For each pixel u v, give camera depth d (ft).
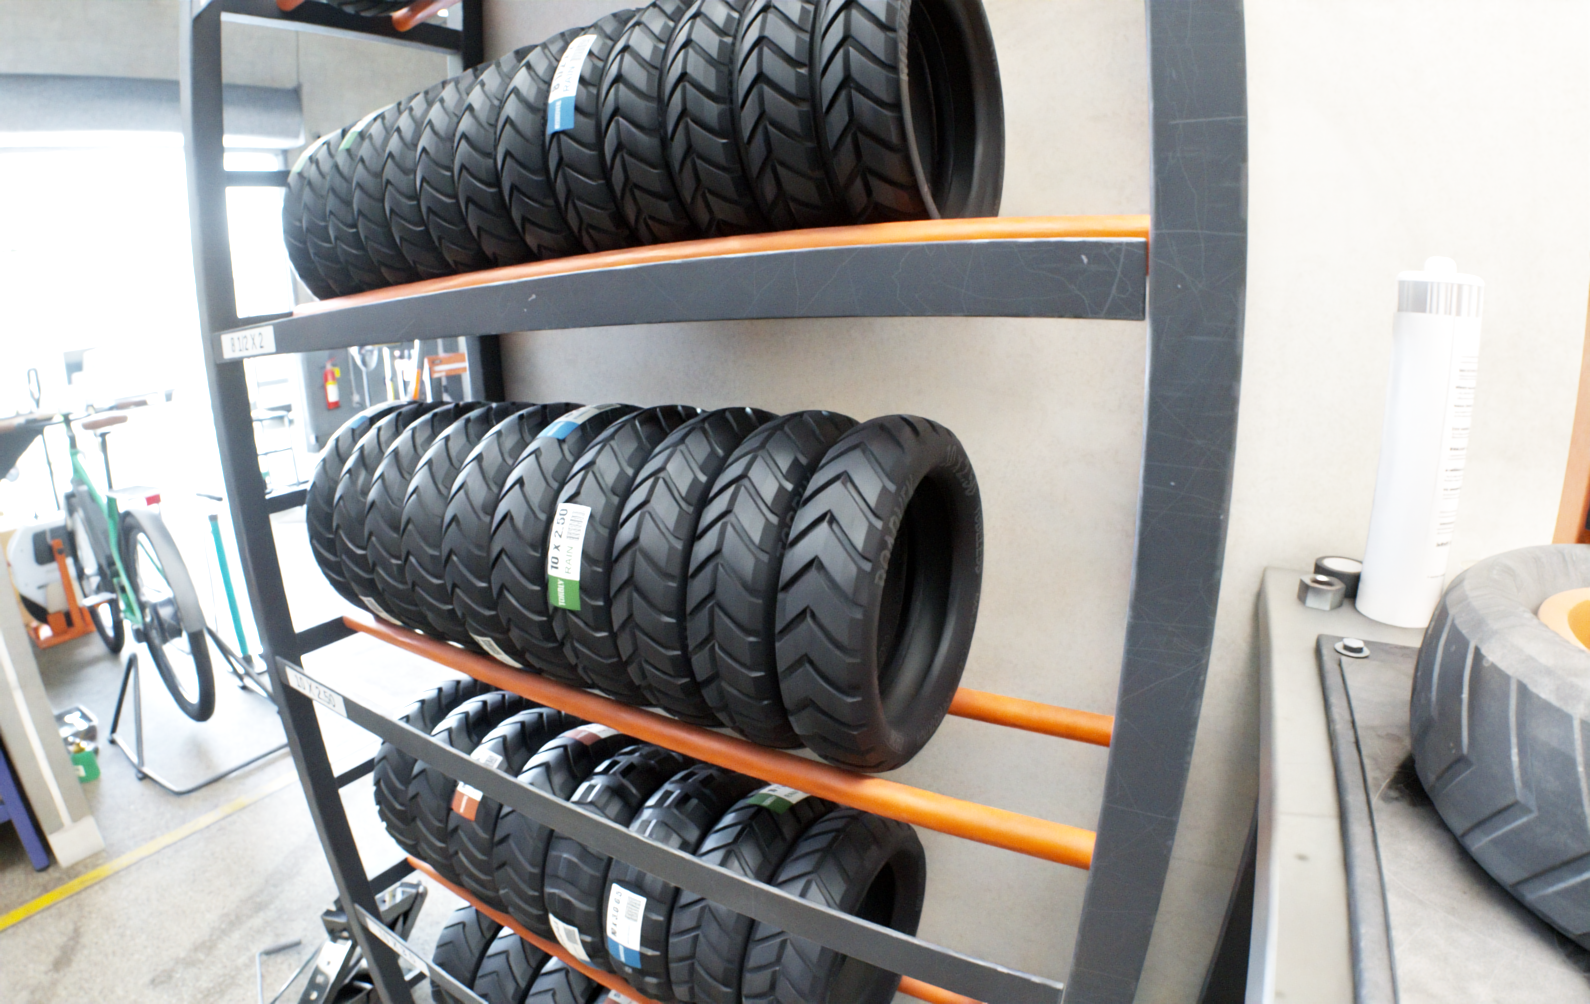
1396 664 1.282
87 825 4.762
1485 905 0.678
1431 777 0.813
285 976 3.960
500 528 1.922
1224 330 0.815
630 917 2.117
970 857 2.725
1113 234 1.130
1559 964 0.573
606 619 1.819
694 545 1.667
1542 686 0.642
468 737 2.730
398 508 2.225
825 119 1.296
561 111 1.526
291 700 2.583
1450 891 0.712
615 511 1.805
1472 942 0.635
